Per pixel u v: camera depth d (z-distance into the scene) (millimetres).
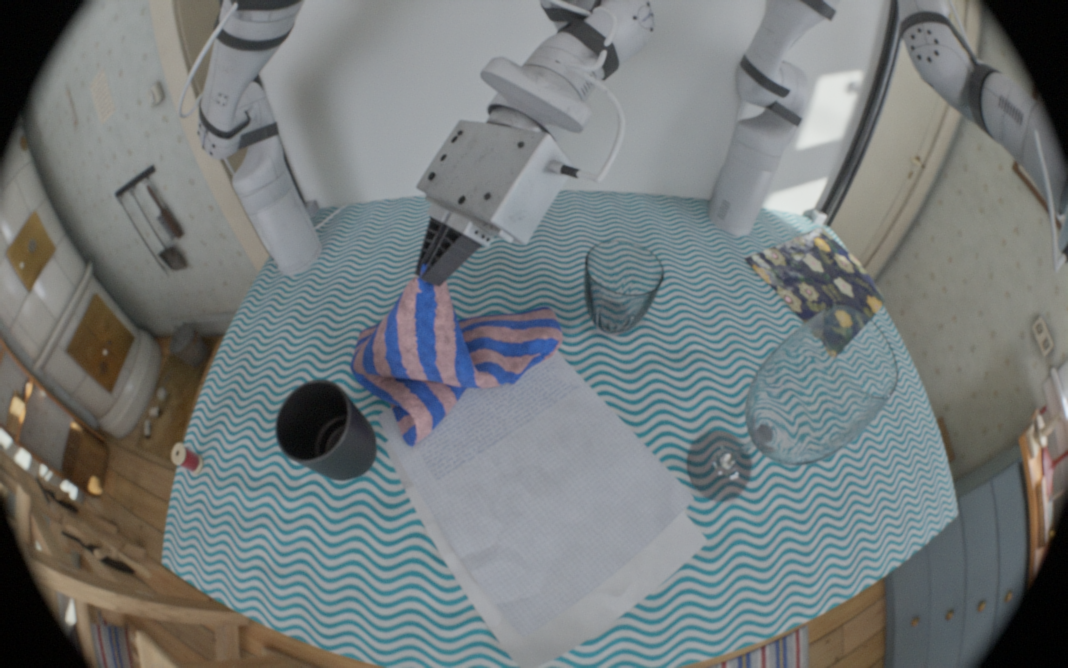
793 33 254
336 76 424
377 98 471
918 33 75
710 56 405
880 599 595
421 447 350
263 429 351
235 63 194
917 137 601
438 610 250
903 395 356
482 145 275
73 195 479
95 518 511
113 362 876
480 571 274
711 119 500
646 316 455
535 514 308
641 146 559
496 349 391
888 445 313
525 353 391
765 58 315
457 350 327
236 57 187
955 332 716
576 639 230
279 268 506
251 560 251
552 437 358
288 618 219
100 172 508
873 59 298
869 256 1112
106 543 315
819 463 317
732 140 475
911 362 392
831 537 259
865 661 437
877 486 282
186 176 714
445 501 316
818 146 496
